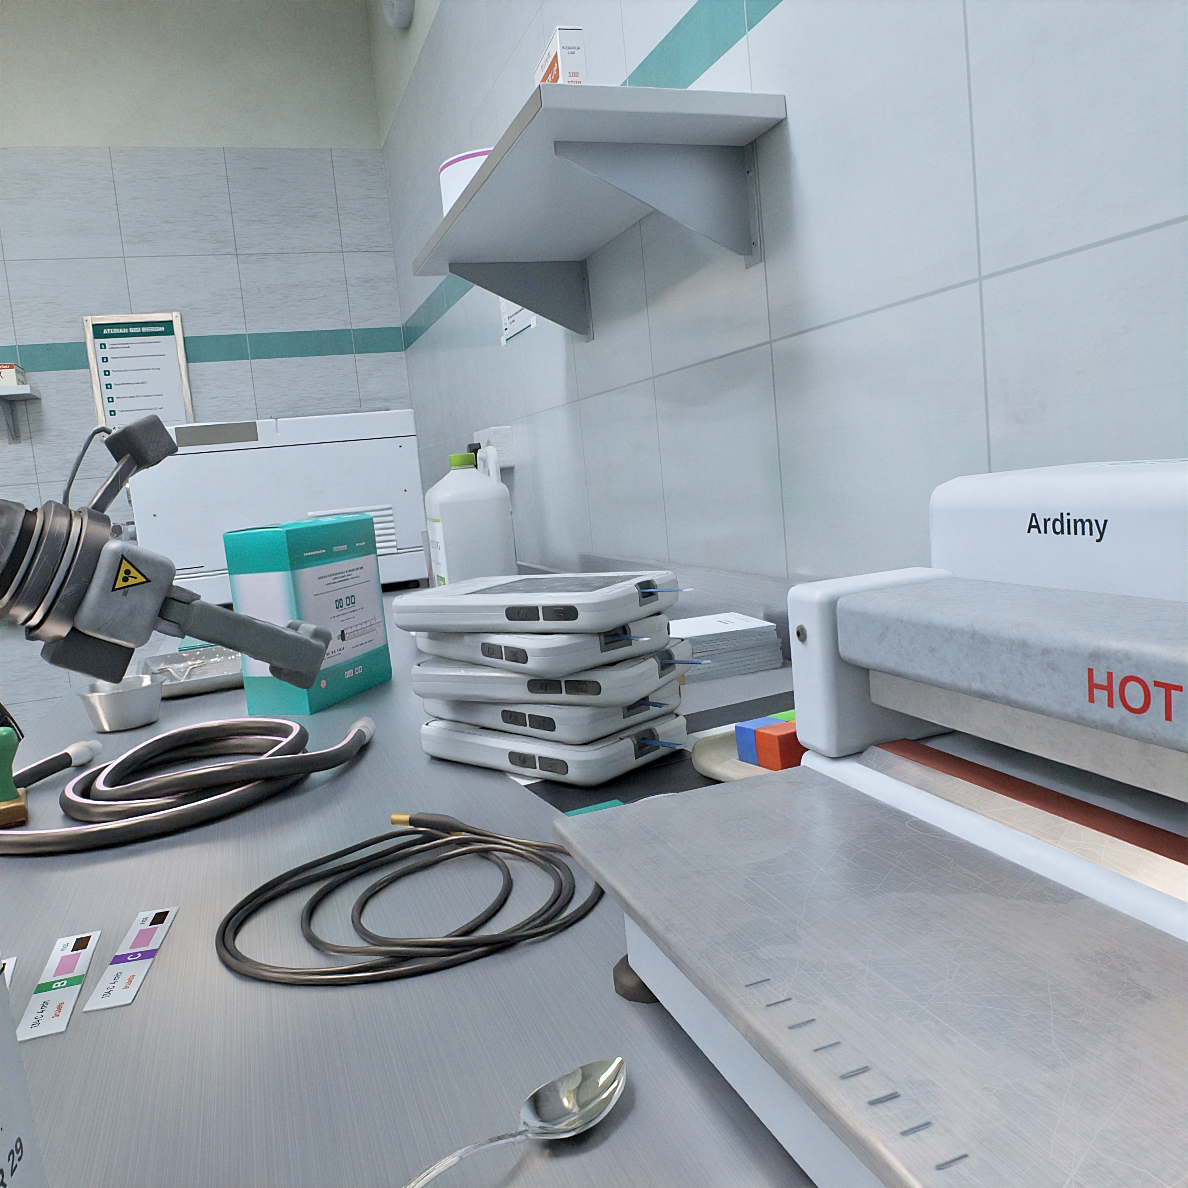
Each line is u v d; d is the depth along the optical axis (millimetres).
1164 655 258
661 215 1175
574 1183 285
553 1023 371
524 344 1775
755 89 943
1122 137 573
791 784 408
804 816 371
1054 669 294
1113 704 274
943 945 266
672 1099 319
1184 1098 195
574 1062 345
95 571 461
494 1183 288
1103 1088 201
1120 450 606
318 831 609
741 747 635
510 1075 340
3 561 445
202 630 485
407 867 527
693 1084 326
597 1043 355
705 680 925
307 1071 353
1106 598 335
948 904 289
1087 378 622
